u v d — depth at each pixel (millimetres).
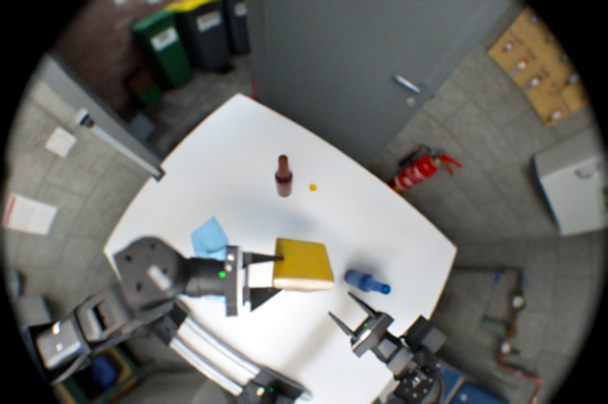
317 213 617
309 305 539
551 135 245
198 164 612
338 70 667
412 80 508
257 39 730
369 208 645
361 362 500
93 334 83
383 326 249
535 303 392
